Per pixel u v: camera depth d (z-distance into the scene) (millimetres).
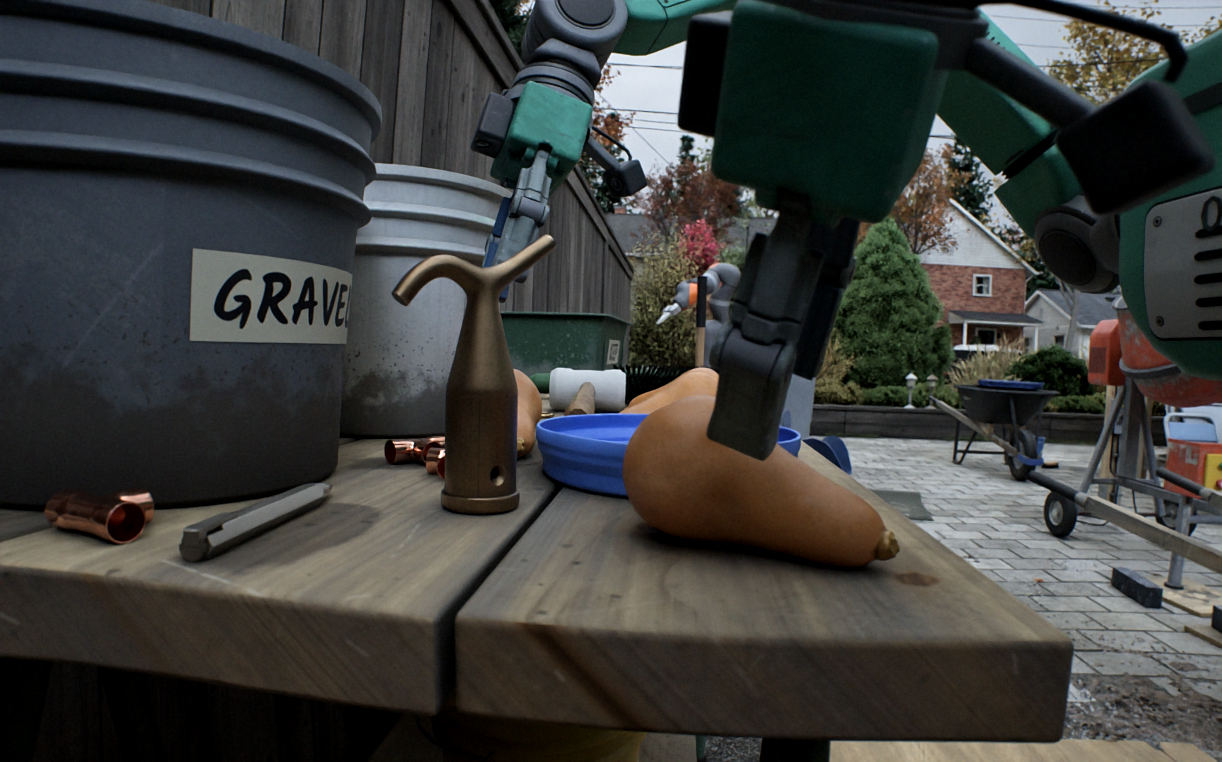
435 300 578
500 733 593
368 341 557
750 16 156
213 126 289
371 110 382
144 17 262
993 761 1301
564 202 3032
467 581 238
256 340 321
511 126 440
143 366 285
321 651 205
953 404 7739
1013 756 1316
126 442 284
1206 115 396
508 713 204
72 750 539
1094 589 2365
